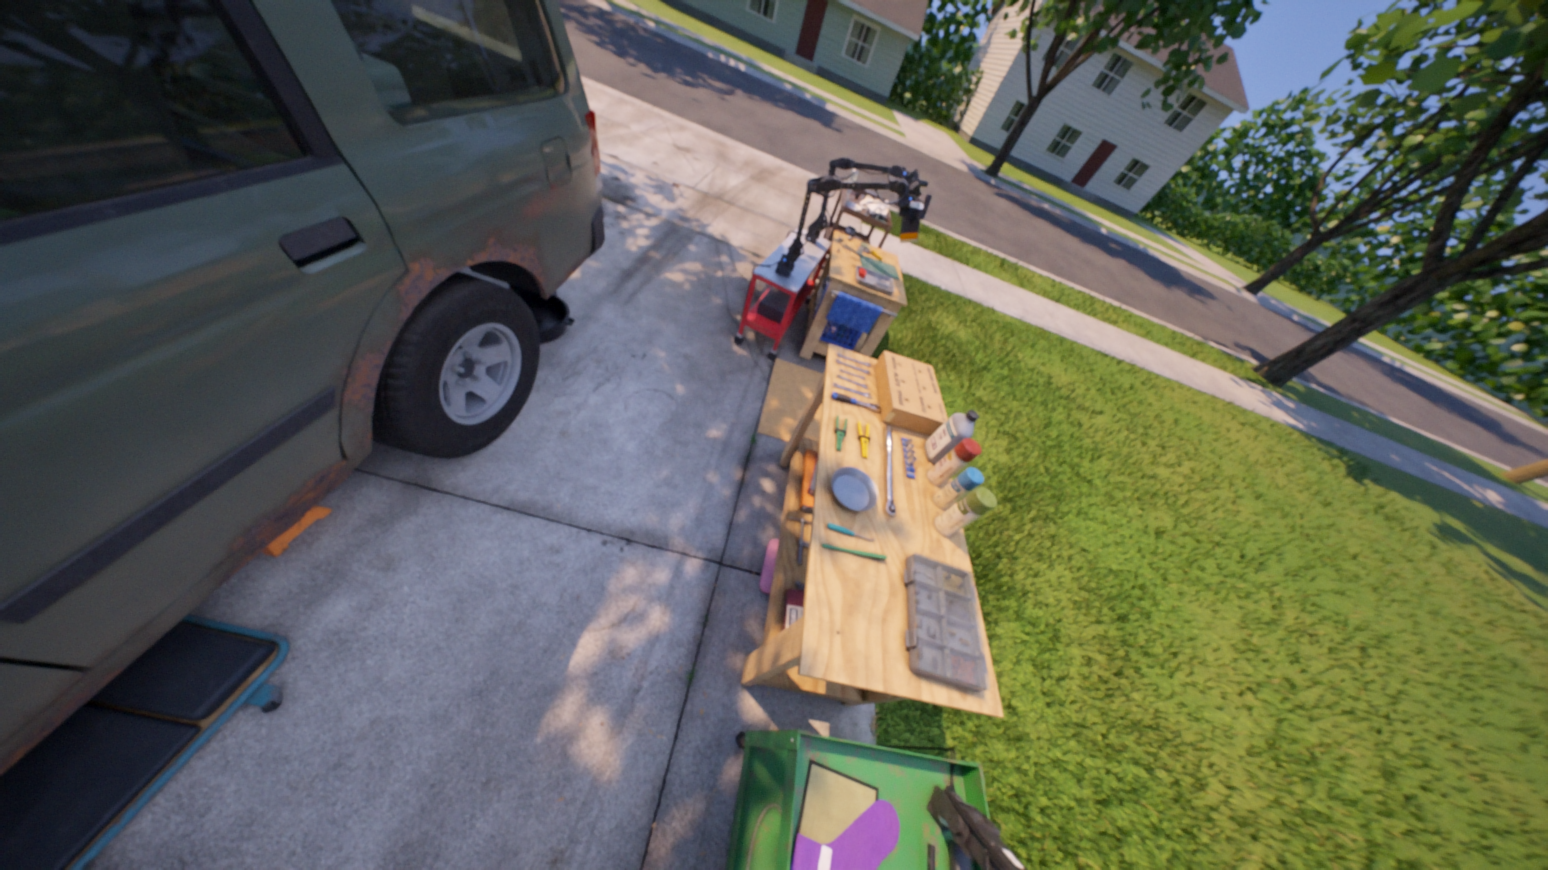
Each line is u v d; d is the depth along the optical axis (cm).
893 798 82.7
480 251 116.7
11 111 70.4
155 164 77.1
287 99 70.4
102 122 71.1
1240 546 294.0
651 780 113.3
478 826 98.1
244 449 74.2
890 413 131.9
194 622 100.2
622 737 117.4
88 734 84.0
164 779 84.3
